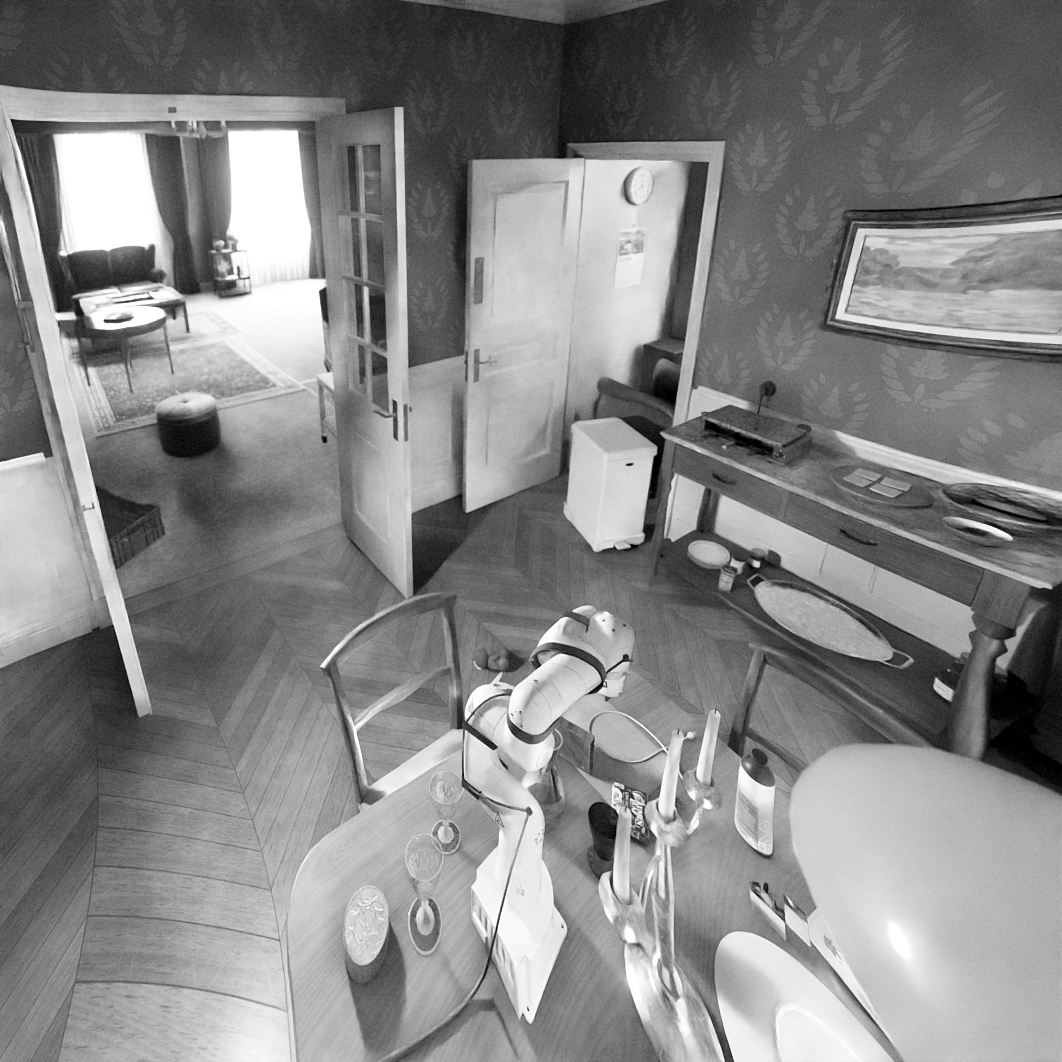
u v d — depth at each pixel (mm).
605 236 4086
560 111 3542
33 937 1885
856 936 623
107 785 2155
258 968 1738
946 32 2173
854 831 642
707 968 1150
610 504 3293
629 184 4017
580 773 1398
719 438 2674
